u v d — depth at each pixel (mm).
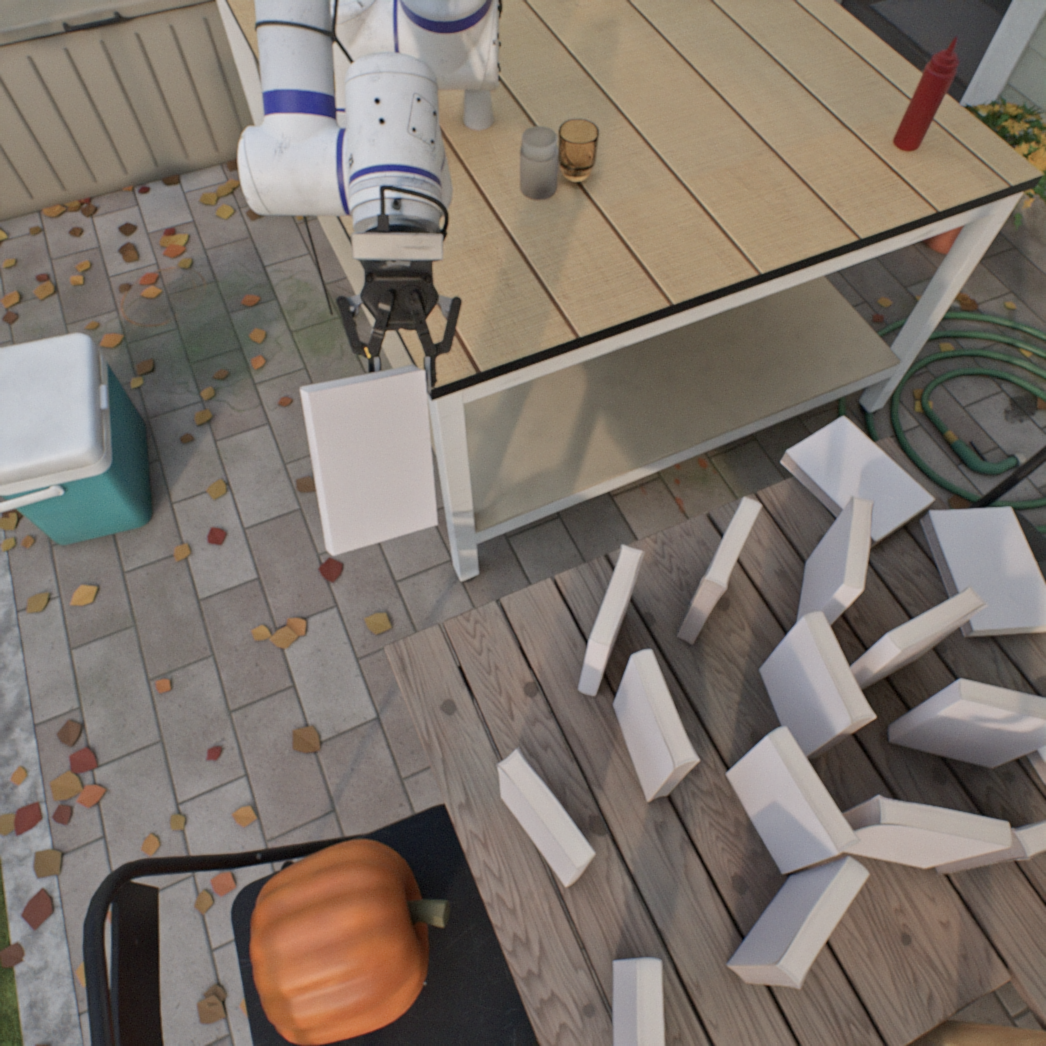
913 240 1551
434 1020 1095
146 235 2526
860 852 937
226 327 2335
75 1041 1452
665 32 1776
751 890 928
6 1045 1451
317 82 914
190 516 2013
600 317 1339
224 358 2276
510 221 1456
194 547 1969
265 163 923
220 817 1652
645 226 1454
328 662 1825
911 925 912
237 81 2511
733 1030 859
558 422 1885
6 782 1678
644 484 2081
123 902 920
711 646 1079
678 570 1137
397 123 805
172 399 2199
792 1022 864
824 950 898
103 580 1920
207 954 1527
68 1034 1457
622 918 912
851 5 3275
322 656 1832
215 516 2014
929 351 2328
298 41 892
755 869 940
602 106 1635
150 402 2192
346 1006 934
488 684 1048
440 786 983
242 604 1894
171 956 1525
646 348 2006
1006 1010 1500
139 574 1929
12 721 1743
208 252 2492
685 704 1039
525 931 903
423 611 1892
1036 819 973
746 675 1060
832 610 977
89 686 1788
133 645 1838
